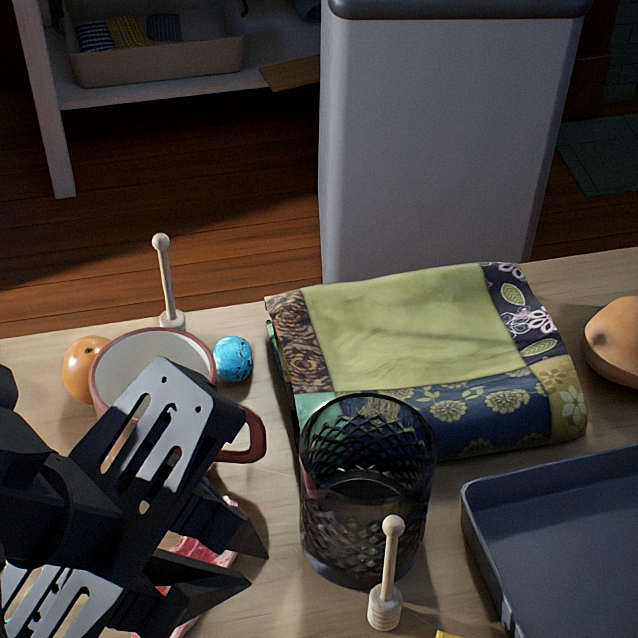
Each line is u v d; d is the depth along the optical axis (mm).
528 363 750
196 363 705
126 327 823
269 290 1894
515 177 1622
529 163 1602
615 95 2291
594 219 2039
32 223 2011
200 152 2169
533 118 1541
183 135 2208
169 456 427
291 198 2071
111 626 443
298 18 2199
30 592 442
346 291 798
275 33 2158
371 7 1393
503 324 784
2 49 2237
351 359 756
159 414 434
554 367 739
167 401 434
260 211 2043
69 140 2191
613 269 875
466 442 717
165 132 2215
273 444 747
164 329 697
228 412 430
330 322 781
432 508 711
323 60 1724
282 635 646
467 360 756
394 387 737
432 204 1656
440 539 695
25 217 2023
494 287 805
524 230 1704
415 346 766
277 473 729
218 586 495
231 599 663
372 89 1495
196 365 706
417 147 1573
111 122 2236
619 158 2165
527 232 1708
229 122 2241
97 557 427
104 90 2011
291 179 2112
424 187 1630
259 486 722
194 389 428
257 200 2066
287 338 761
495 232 1705
